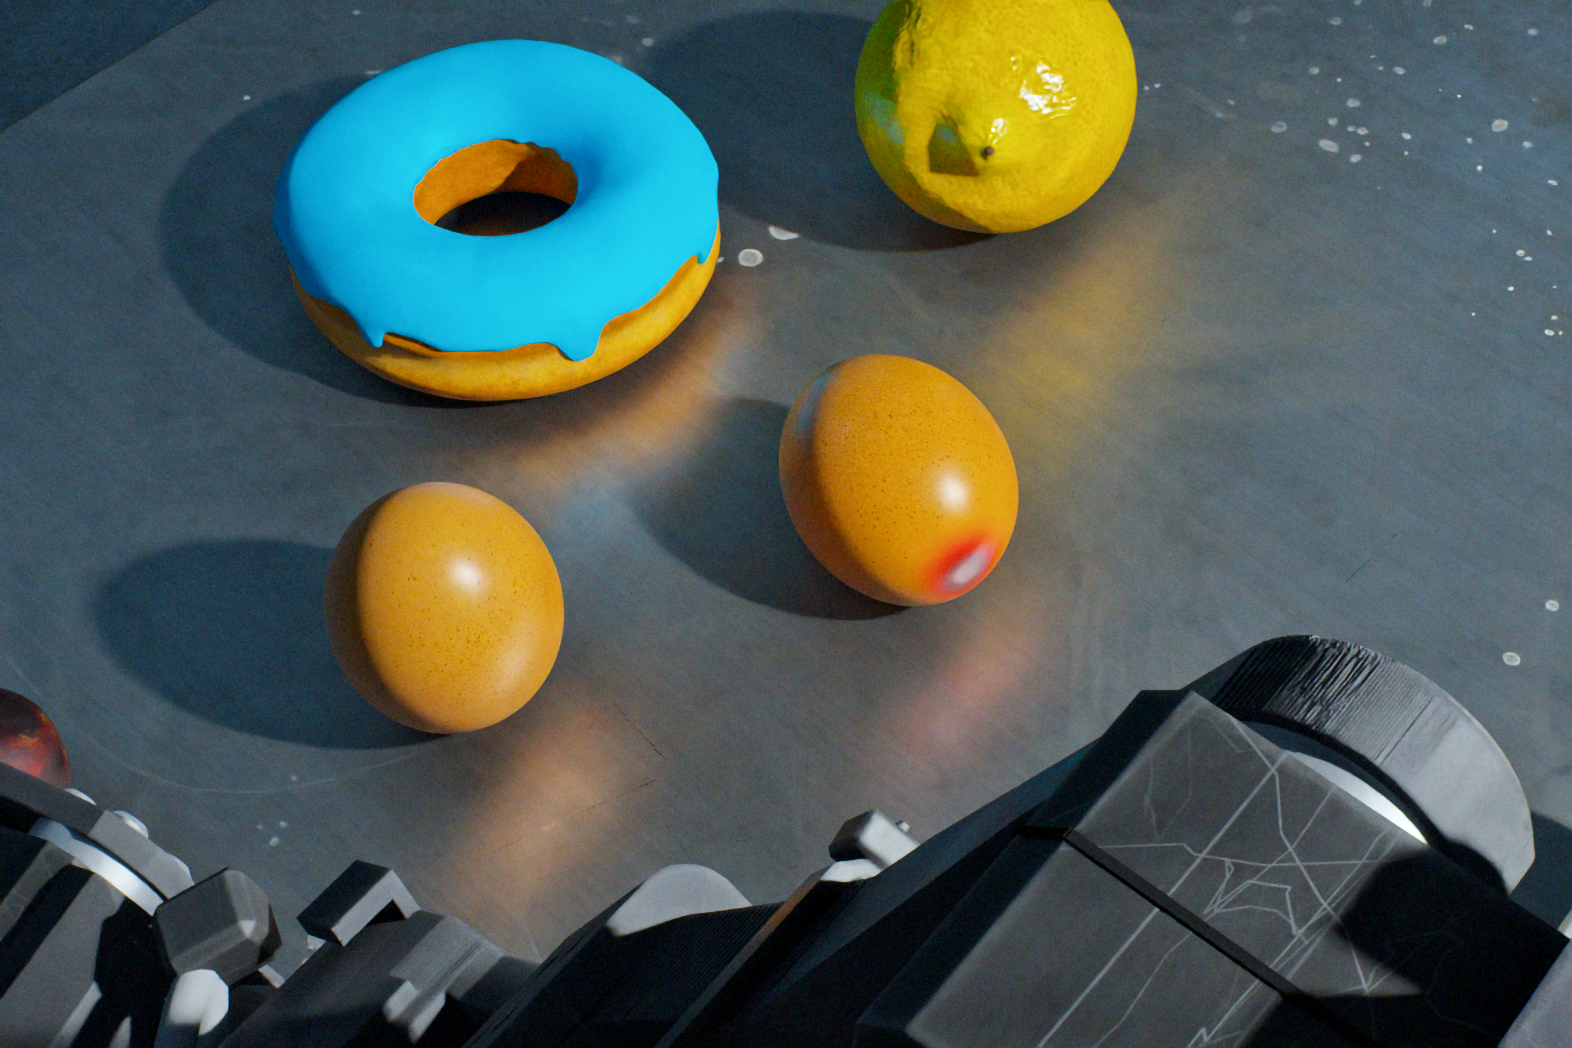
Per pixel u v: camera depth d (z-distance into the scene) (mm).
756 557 538
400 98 585
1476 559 530
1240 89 625
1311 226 594
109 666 526
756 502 547
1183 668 515
